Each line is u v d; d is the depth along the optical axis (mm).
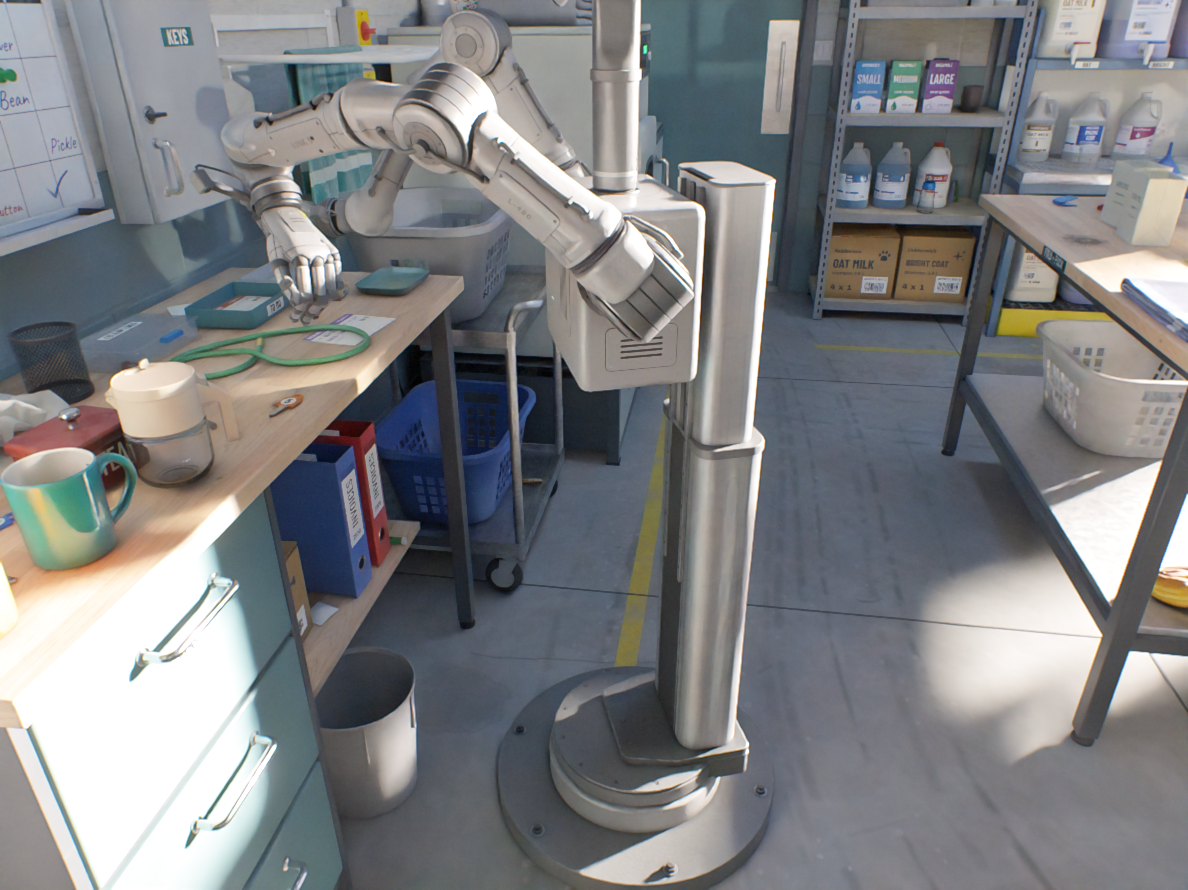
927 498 2638
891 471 2794
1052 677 1926
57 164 1308
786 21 4099
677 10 4153
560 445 2575
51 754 738
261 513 1059
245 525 1024
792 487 2705
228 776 1024
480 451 2562
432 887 1473
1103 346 2511
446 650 2022
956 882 1475
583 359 1118
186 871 950
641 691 1676
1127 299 1621
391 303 1565
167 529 880
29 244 1187
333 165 1927
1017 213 2316
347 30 2219
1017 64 3543
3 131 1207
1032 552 2371
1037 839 1550
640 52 2574
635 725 1596
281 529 1703
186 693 928
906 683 1912
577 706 1663
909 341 3894
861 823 1583
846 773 1687
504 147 894
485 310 2069
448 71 888
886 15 3540
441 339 1747
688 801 1514
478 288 1965
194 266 1688
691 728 1520
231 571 1000
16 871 784
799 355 3745
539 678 1935
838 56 4038
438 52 1268
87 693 776
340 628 1664
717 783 1594
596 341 1107
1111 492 2073
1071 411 2309
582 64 2307
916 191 4016
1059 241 2032
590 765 1532
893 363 3652
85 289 1402
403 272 1722
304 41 2056
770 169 4418
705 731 1524
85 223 1288
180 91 1488
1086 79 3883
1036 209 2360
